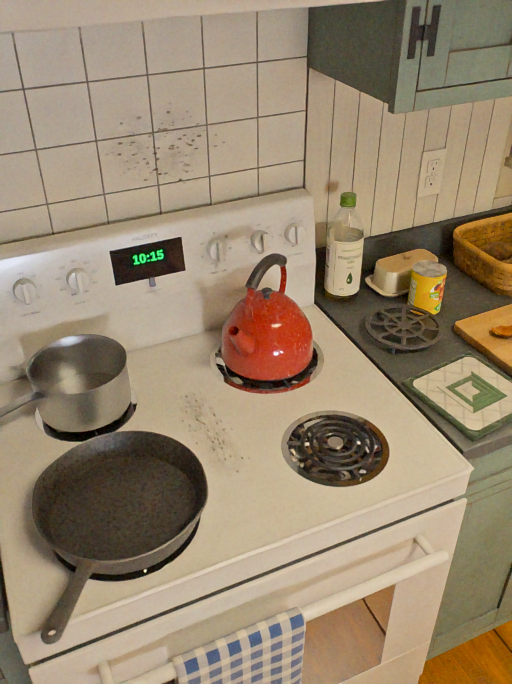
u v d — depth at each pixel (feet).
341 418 4.001
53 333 4.327
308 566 3.499
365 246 5.340
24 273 4.088
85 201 4.241
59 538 3.266
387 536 3.667
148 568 3.187
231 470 3.710
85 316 4.357
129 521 3.347
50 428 4.078
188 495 3.483
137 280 4.399
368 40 3.669
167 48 3.946
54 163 4.035
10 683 3.421
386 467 3.717
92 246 4.193
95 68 3.842
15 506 3.515
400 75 3.510
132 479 3.579
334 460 3.705
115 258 4.280
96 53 3.801
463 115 5.101
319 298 5.170
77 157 4.072
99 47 3.791
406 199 5.314
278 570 3.470
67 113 3.911
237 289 4.746
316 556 3.515
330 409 4.121
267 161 4.623
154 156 4.272
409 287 5.220
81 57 3.782
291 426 3.991
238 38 4.086
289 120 4.525
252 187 4.683
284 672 3.527
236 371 4.325
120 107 4.019
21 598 3.068
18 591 3.098
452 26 3.481
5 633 3.201
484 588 5.267
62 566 3.208
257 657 3.352
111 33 3.777
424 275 4.786
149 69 3.968
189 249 4.465
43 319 4.249
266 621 3.331
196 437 3.929
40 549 3.290
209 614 3.359
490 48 3.652
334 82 4.511
